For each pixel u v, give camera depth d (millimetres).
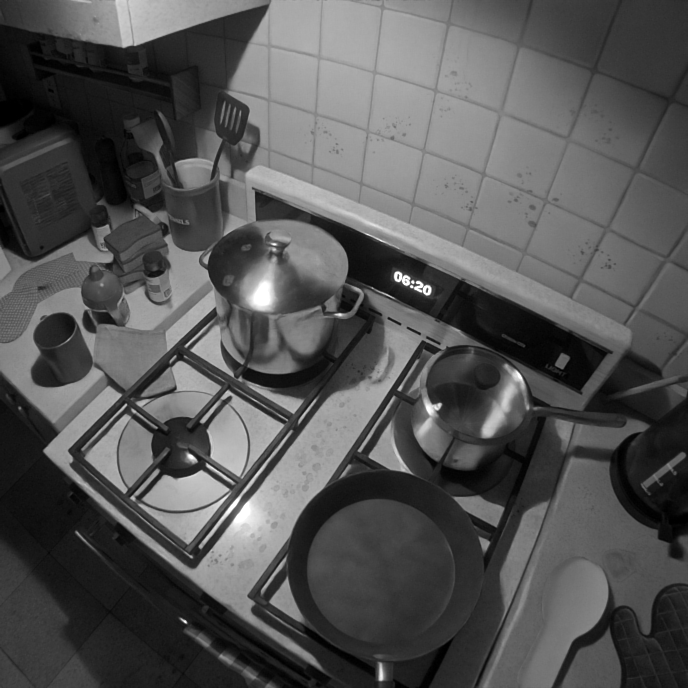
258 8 744
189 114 950
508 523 704
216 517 651
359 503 676
